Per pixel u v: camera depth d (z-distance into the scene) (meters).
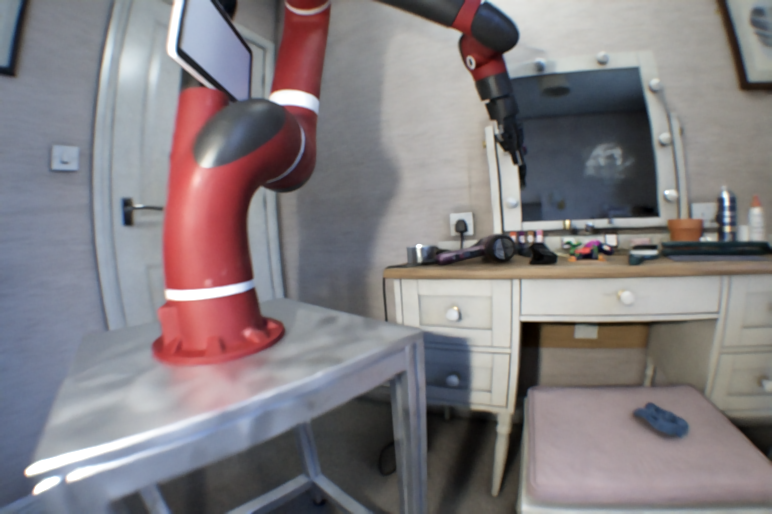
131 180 0.880
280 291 1.561
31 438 0.509
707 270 0.449
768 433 0.595
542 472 0.375
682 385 0.499
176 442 0.199
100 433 0.169
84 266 0.733
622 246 0.805
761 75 0.564
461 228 1.095
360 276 1.378
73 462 0.135
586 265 0.595
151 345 0.384
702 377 0.486
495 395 0.704
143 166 0.925
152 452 0.182
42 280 0.610
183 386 0.268
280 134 0.389
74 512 0.127
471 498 0.746
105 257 0.790
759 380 0.408
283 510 0.720
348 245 1.388
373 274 1.347
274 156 0.396
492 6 0.419
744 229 0.549
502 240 0.733
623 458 0.352
